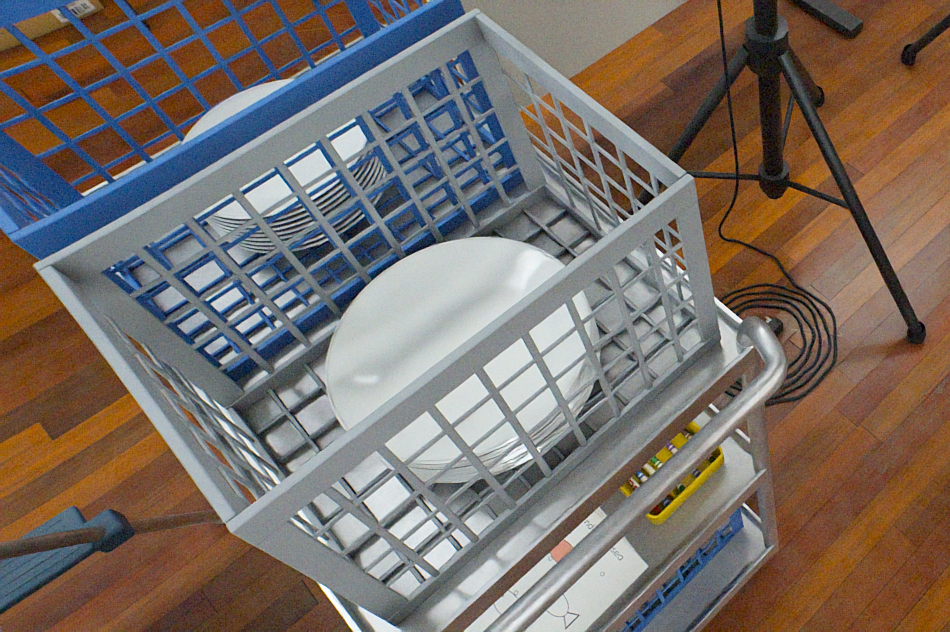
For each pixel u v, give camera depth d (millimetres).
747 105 2290
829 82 2332
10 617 1625
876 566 1644
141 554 1674
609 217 954
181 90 2337
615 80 2343
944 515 1695
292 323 893
